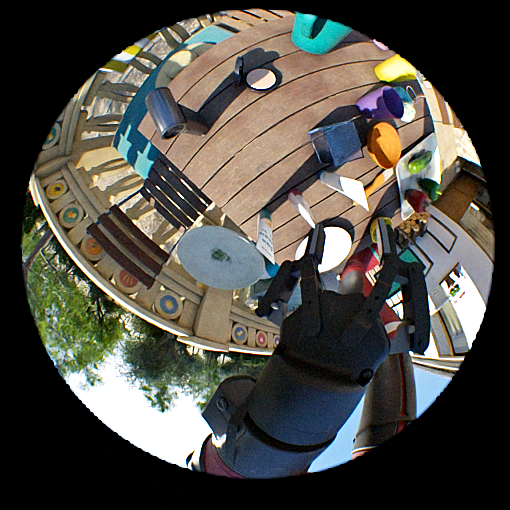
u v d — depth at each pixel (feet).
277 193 0.997
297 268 0.375
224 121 0.633
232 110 0.579
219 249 2.003
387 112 0.241
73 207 0.618
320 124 0.611
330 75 0.293
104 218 1.023
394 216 1.003
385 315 0.574
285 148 0.766
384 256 0.217
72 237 0.593
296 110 0.565
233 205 1.071
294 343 0.234
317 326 0.209
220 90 0.458
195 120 0.475
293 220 1.148
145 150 1.492
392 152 0.525
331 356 0.168
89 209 0.927
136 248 1.419
